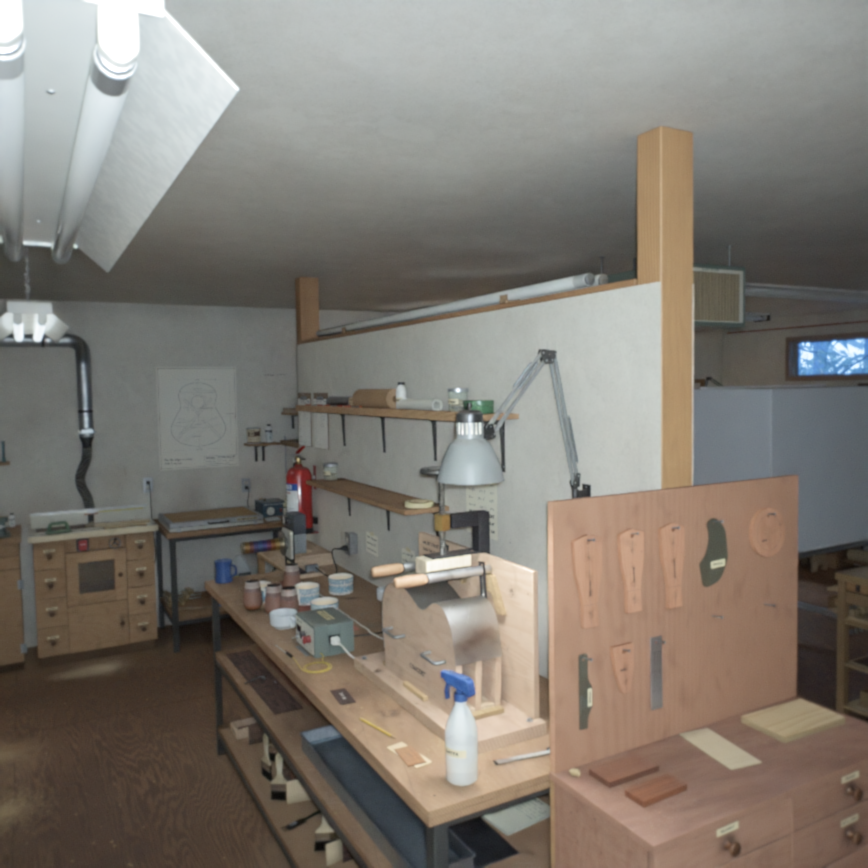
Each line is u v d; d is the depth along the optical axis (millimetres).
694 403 4775
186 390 5953
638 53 1530
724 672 2102
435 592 2344
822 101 1813
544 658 2504
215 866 2935
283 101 1753
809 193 2709
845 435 4653
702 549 2041
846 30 1445
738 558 2110
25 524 5459
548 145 2111
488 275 4603
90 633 5165
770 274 4775
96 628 5181
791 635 2234
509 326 2601
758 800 1700
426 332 3133
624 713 1930
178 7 1314
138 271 4213
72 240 1492
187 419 5966
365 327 3745
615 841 1664
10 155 946
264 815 3090
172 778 3606
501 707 2143
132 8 682
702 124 1961
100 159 979
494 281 4876
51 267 4027
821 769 1830
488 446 1889
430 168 2315
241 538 6210
